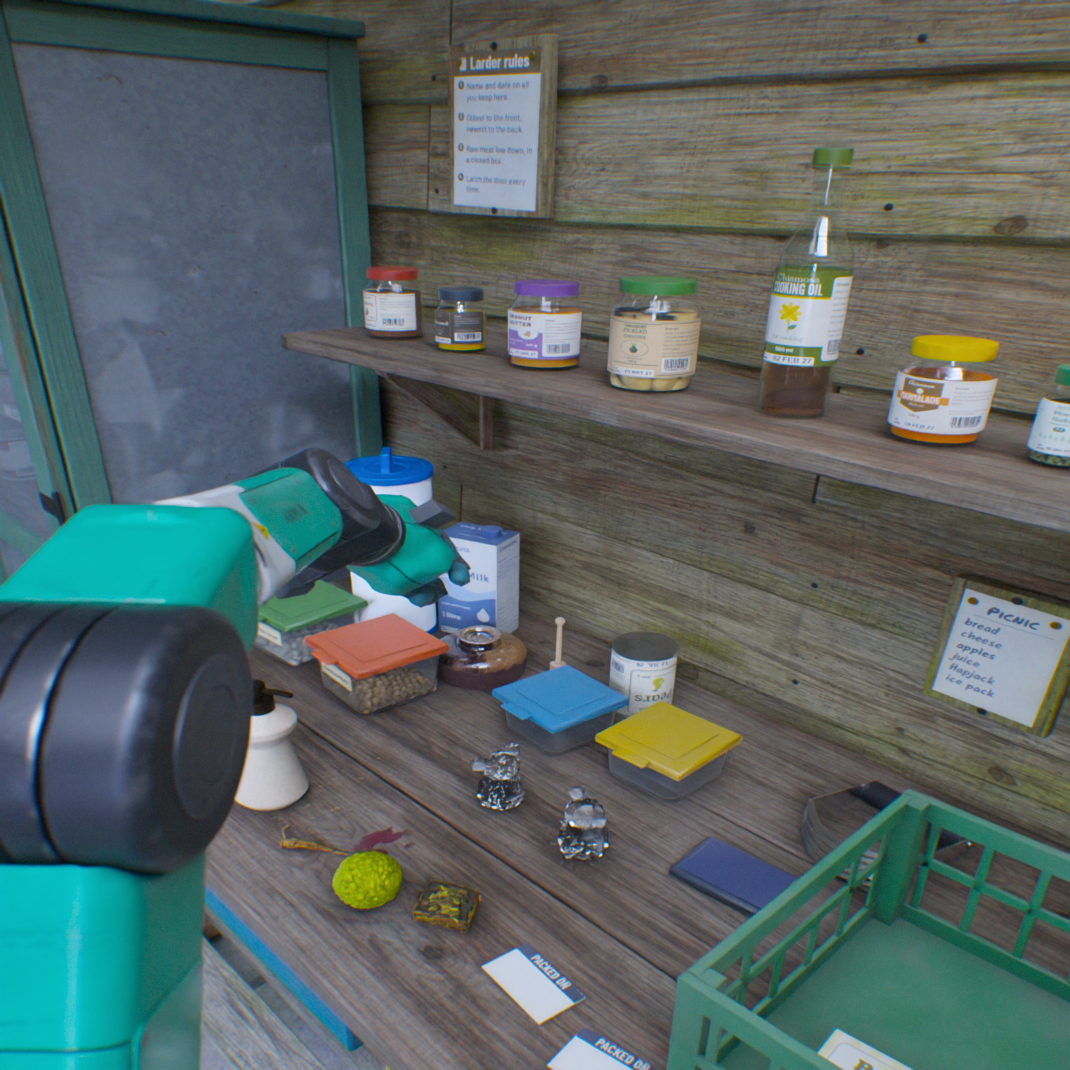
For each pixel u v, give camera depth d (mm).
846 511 1049
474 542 1287
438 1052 719
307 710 1175
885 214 901
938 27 816
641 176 1079
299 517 478
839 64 883
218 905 1010
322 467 557
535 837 956
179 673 273
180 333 1292
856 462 738
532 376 1025
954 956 812
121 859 264
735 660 1230
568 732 1141
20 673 261
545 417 1321
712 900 877
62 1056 263
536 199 1156
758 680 1213
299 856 922
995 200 832
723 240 1040
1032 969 780
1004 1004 764
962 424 762
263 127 1257
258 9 1169
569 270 1204
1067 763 965
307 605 1281
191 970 314
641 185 1082
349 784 1033
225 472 1418
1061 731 960
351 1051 1323
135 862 266
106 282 1205
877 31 852
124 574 329
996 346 746
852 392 995
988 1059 716
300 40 1237
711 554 1197
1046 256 825
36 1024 263
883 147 885
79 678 260
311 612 1263
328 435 1511
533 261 1243
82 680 259
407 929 836
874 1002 765
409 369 1095
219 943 1771
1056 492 669
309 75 1270
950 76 830
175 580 327
